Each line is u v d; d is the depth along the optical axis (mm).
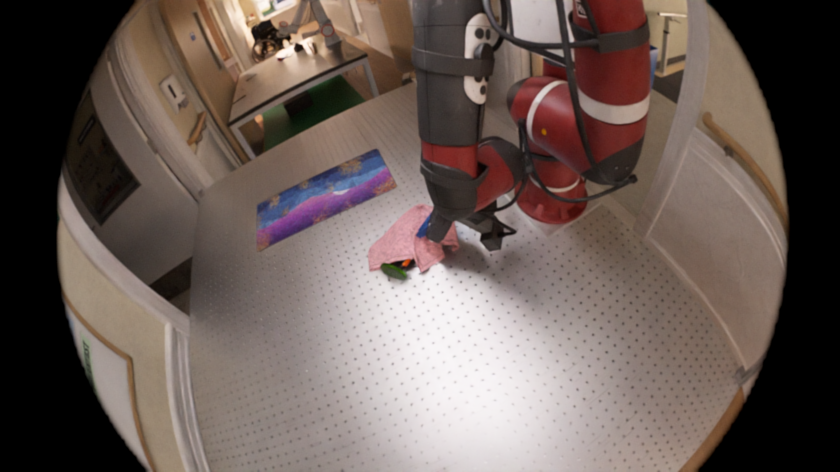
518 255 739
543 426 488
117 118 988
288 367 669
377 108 1345
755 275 711
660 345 511
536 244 746
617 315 586
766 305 612
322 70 1953
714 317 1042
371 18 3753
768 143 455
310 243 908
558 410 500
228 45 3622
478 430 513
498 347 612
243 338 742
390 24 2898
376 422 559
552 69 512
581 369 538
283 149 1314
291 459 521
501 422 514
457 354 622
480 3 277
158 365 656
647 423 419
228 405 618
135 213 1397
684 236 1152
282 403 612
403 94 1382
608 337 566
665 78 2458
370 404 586
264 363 685
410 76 1892
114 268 614
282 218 1009
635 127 334
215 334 765
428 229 653
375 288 765
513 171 481
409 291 741
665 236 1286
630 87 283
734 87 547
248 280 869
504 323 642
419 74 339
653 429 405
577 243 722
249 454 529
